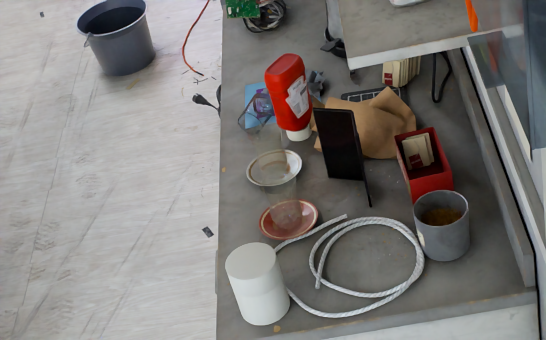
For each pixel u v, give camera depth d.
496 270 1.456
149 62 3.969
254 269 1.420
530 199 1.254
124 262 3.035
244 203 1.712
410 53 1.211
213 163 3.340
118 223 3.196
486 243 1.504
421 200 1.501
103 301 2.916
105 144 3.581
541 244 1.199
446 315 1.434
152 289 2.910
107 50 3.852
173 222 3.137
